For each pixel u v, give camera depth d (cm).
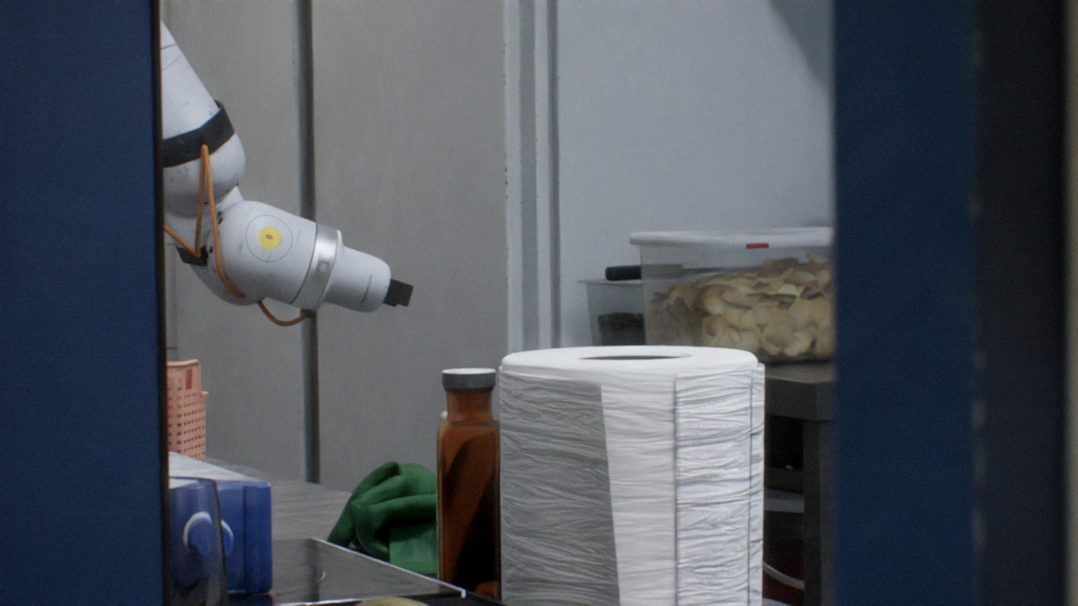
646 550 203.9
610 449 203.6
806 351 415.3
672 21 456.2
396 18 481.1
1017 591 55.9
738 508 206.3
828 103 469.5
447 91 465.3
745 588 207.6
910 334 57.1
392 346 487.3
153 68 158.0
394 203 484.5
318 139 511.2
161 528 159.4
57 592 156.9
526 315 452.1
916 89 56.6
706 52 459.1
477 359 459.4
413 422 481.1
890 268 57.6
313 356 526.0
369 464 497.3
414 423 480.8
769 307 410.7
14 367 155.3
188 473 201.3
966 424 55.5
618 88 452.5
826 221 470.4
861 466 58.7
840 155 59.0
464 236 461.8
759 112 463.9
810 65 467.7
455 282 465.3
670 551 204.1
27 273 155.4
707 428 204.5
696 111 458.8
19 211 155.0
